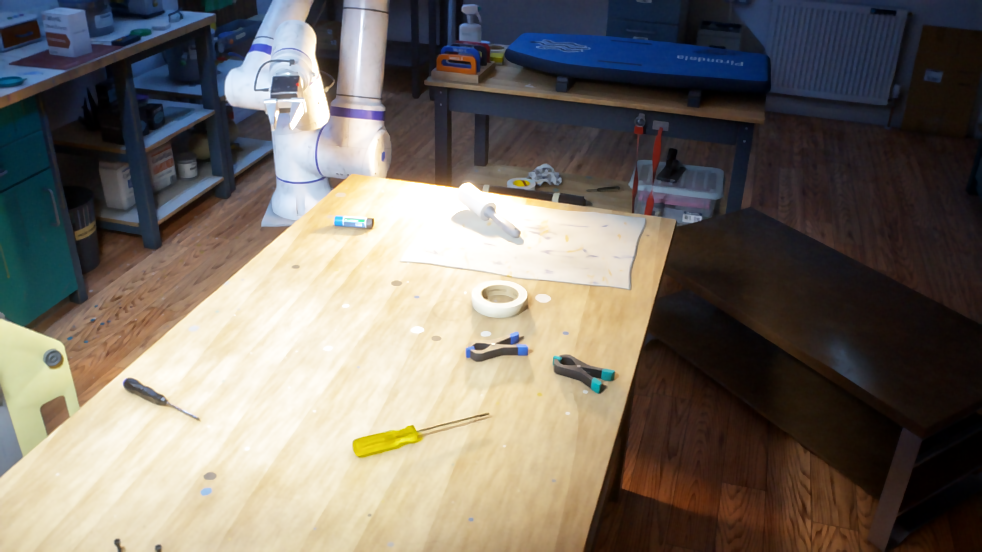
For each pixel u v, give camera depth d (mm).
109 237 3983
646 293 1909
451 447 1449
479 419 1515
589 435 1484
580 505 1337
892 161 5073
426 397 1566
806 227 4251
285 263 1989
